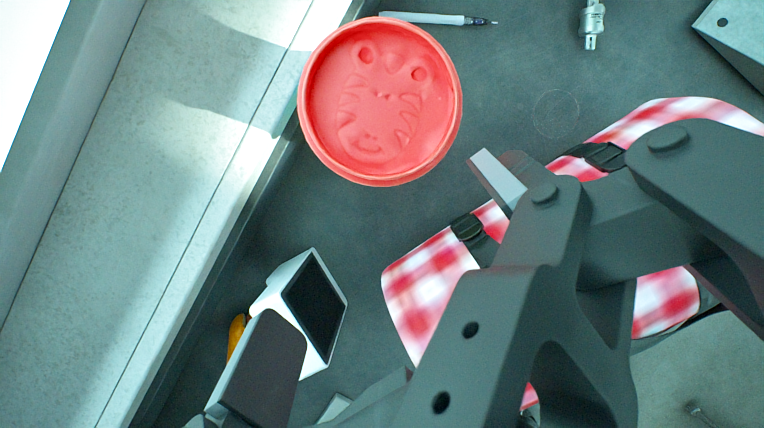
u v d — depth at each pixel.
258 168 0.336
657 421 1.655
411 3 0.447
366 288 0.516
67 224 0.324
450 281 0.339
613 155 0.335
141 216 0.325
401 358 0.539
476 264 0.337
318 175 0.483
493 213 0.372
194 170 0.320
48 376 0.351
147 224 0.327
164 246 0.331
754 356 1.609
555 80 0.471
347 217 0.495
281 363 0.112
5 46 0.235
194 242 0.332
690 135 0.050
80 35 0.263
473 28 0.455
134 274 0.335
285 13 0.298
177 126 0.312
